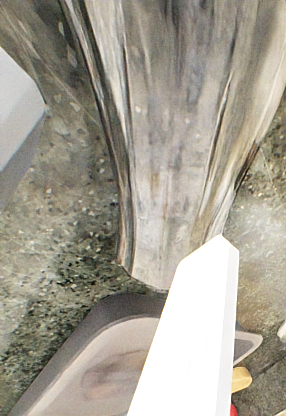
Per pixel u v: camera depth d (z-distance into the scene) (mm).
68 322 260
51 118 135
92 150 153
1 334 235
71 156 151
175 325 81
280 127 190
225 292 75
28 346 262
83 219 185
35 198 160
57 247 193
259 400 744
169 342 79
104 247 210
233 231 255
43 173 152
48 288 218
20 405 316
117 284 247
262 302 396
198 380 63
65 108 134
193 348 69
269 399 725
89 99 135
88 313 262
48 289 219
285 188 239
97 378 364
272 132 191
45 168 150
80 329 258
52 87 128
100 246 208
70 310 249
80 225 187
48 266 202
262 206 245
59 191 163
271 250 304
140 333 319
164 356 78
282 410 706
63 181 160
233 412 749
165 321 86
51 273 208
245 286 341
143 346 346
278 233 285
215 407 60
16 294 209
